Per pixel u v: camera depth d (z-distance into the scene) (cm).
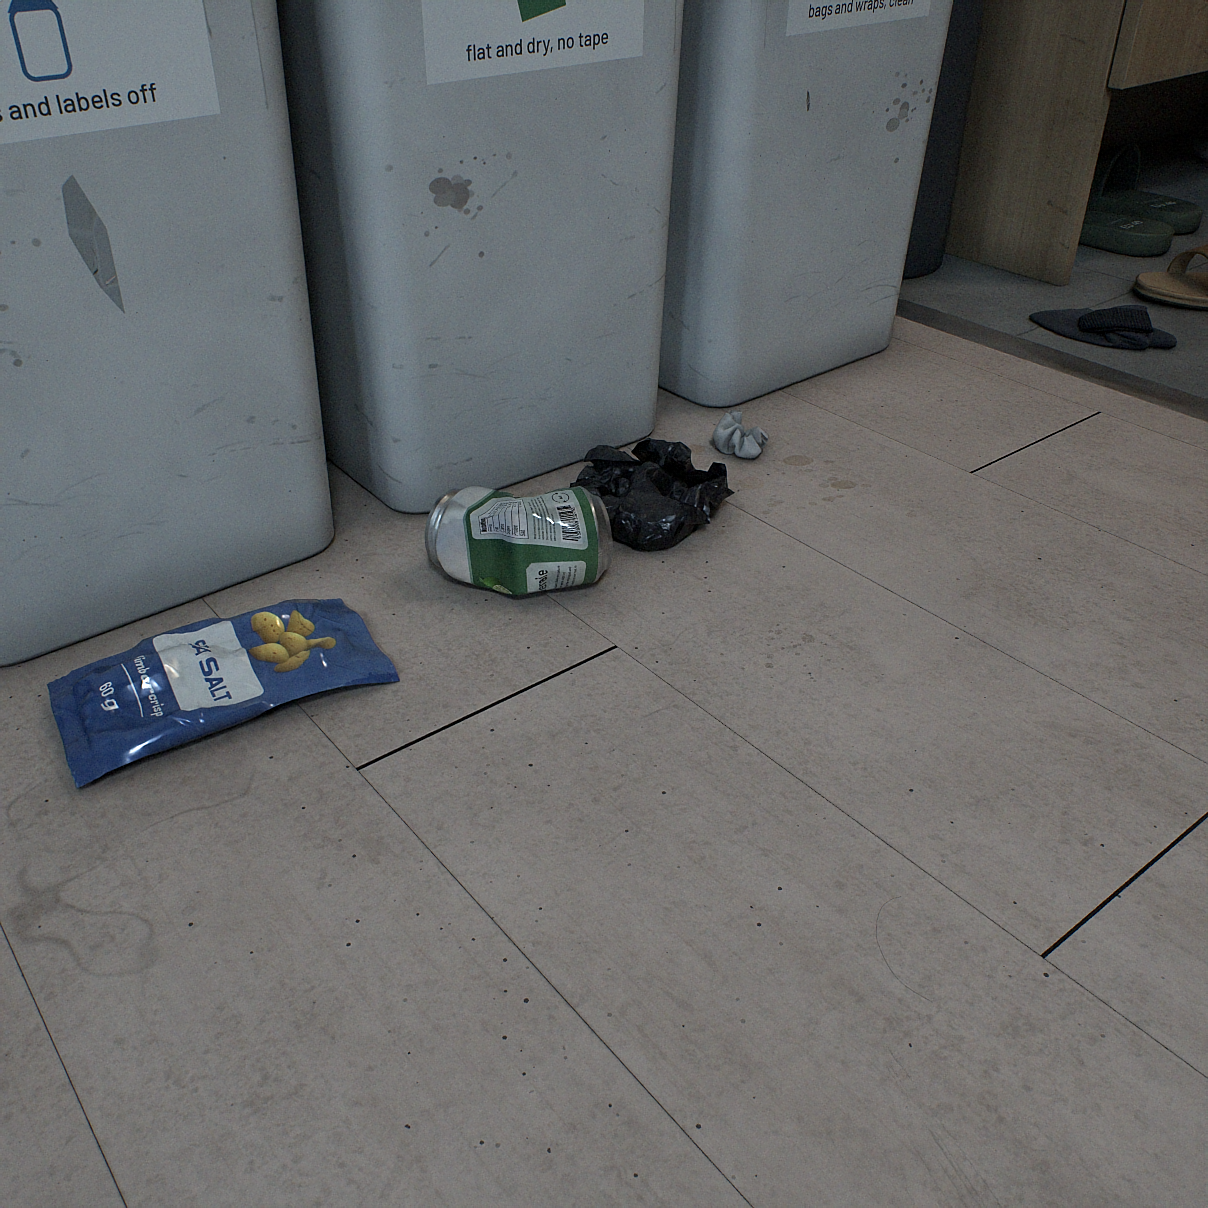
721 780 62.1
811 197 95.9
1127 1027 49.1
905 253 108.0
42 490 66.9
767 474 91.7
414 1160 44.5
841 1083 47.1
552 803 60.8
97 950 53.0
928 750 64.0
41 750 64.6
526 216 79.2
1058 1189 43.3
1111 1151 44.5
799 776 62.4
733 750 64.2
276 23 64.2
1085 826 59.1
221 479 73.9
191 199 64.7
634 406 94.1
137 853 58.0
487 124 74.1
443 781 62.2
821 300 102.9
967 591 77.4
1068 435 97.2
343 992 50.9
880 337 111.2
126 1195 43.4
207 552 75.7
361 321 78.4
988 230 136.5
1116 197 154.0
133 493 70.6
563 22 73.9
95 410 66.7
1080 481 90.3
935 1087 46.9
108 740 62.4
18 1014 50.1
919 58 96.6
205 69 61.9
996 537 83.2
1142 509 86.5
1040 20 122.9
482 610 75.9
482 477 87.7
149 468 70.5
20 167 58.6
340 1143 45.1
